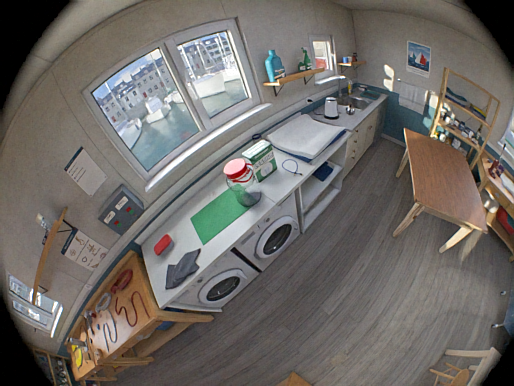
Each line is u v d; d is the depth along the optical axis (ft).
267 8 2.184
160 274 2.873
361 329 3.355
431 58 2.417
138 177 2.898
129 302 2.541
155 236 3.596
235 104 3.829
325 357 3.121
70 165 1.475
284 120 5.085
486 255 2.077
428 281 3.295
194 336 4.226
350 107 4.734
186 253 3.025
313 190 5.173
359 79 6.634
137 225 3.286
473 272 2.255
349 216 5.829
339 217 5.925
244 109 4.051
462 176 2.638
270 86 3.980
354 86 6.924
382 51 4.244
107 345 1.658
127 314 2.333
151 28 1.241
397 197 5.644
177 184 3.671
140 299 2.572
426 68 3.045
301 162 3.889
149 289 3.027
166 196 3.594
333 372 2.703
